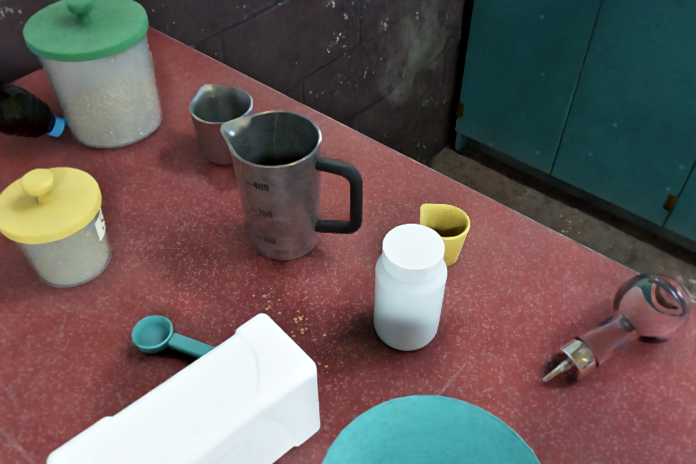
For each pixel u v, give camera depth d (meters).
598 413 0.539
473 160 2.188
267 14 1.250
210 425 0.428
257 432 0.455
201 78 0.885
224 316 0.608
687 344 0.586
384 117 1.801
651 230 1.950
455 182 0.738
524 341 0.588
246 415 0.435
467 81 1.999
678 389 0.554
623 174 1.827
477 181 2.114
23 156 0.771
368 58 1.599
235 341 0.473
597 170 1.875
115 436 0.422
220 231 0.685
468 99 2.037
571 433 0.527
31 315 0.609
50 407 0.543
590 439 0.523
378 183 0.737
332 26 1.427
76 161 0.764
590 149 1.851
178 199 0.719
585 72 1.726
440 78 1.960
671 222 1.814
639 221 1.959
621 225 1.974
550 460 0.511
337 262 0.654
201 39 1.149
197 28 1.131
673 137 1.669
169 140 0.791
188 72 0.896
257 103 0.845
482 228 0.687
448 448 0.400
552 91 1.824
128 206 0.711
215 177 0.744
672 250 1.903
